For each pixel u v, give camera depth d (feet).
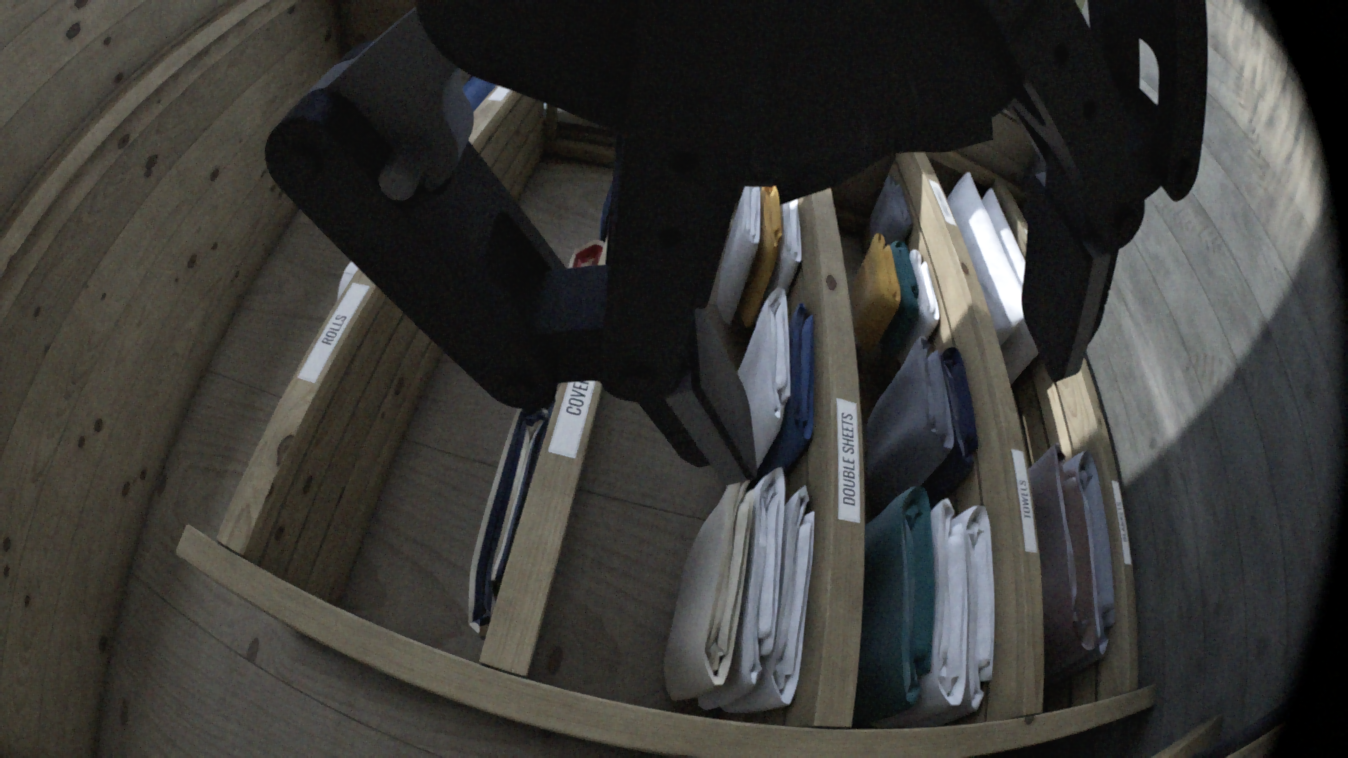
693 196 0.170
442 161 0.208
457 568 3.004
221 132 3.216
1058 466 2.264
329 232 0.207
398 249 0.214
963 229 3.592
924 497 2.270
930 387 2.695
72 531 2.015
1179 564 1.393
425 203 0.215
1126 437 2.243
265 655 2.528
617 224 0.181
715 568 2.077
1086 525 1.971
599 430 3.587
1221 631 0.782
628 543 3.169
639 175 0.165
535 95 0.169
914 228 3.722
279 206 4.388
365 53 0.167
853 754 1.403
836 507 1.949
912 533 2.211
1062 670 1.893
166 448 3.131
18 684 1.159
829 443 2.144
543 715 1.492
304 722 2.349
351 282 2.440
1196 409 1.480
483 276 0.242
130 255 2.498
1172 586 1.404
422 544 3.064
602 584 3.018
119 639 2.294
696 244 0.185
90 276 2.127
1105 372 2.591
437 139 0.200
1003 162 3.887
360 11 4.407
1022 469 2.074
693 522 3.264
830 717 1.490
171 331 3.101
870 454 3.181
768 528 2.131
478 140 3.240
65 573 1.888
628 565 3.092
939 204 3.331
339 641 1.549
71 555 1.976
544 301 0.290
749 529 2.078
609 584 3.021
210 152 3.149
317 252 4.394
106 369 2.395
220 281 3.667
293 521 2.193
